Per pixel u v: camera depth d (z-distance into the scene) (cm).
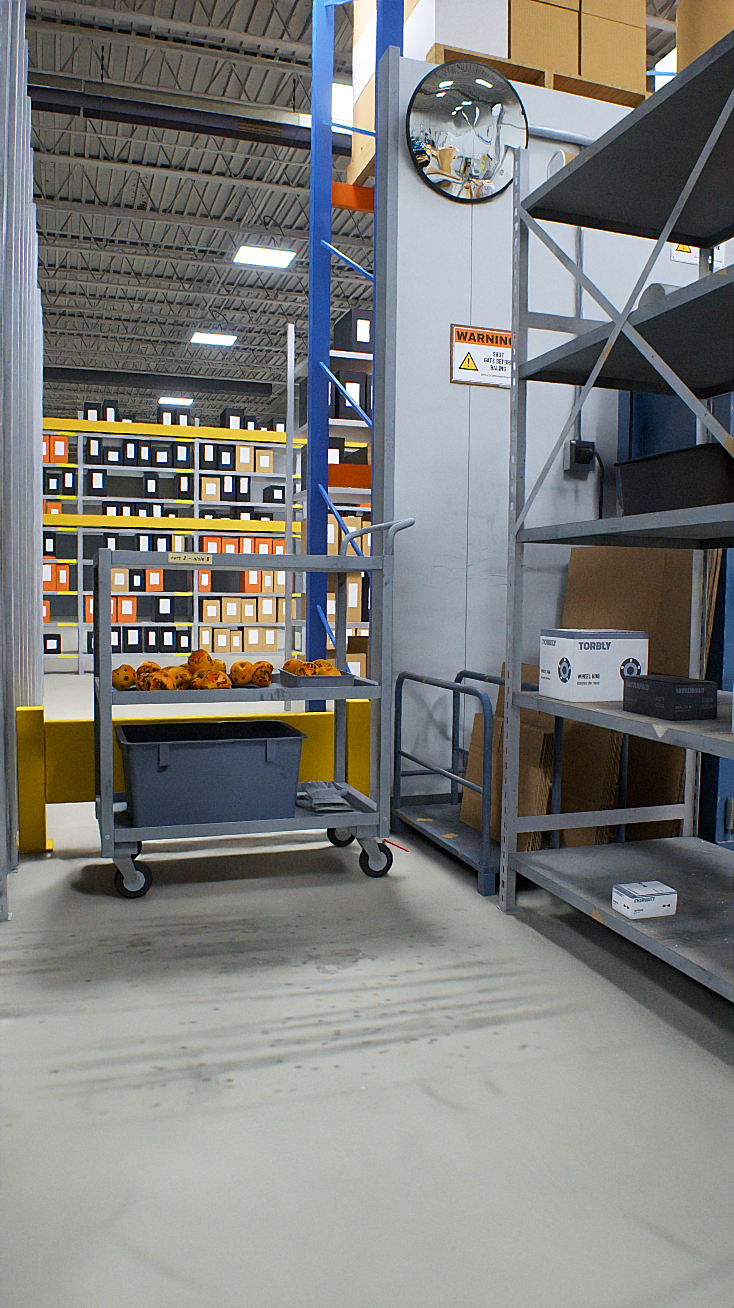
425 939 212.0
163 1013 171.9
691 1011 174.4
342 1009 175.1
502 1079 149.5
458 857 258.1
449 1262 106.5
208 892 243.4
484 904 236.7
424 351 305.9
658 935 174.4
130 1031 164.3
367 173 437.6
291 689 241.8
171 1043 160.2
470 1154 128.5
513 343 223.1
